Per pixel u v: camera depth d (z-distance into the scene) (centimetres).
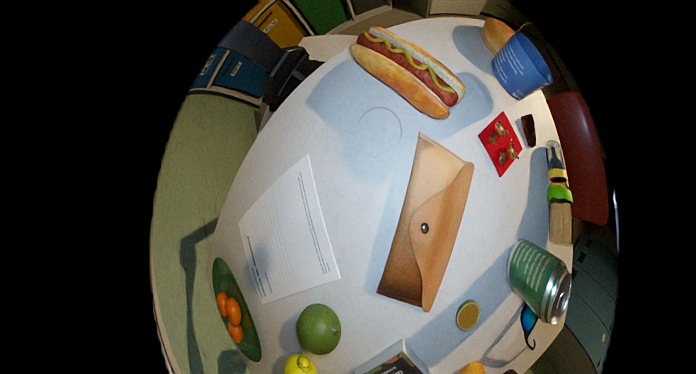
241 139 58.9
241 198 20.9
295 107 16.8
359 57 12.1
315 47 25.0
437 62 10.6
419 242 17.8
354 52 11.6
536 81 5.1
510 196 17.5
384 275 20.2
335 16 43.4
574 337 35.3
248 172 19.6
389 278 19.9
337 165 18.9
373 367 23.4
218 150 39.2
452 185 17.0
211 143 32.6
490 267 20.3
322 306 21.2
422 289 21.0
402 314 23.0
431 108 13.3
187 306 17.3
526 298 14.1
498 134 14.6
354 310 23.5
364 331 24.3
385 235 20.6
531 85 6.3
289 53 12.7
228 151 47.7
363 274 22.0
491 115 14.9
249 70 37.5
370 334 24.3
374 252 21.2
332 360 26.8
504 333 22.8
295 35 41.4
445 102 12.5
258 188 20.2
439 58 13.5
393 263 19.3
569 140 15.4
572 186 22.0
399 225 18.5
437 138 17.1
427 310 21.9
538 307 11.2
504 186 17.3
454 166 16.9
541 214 17.0
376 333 24.2
